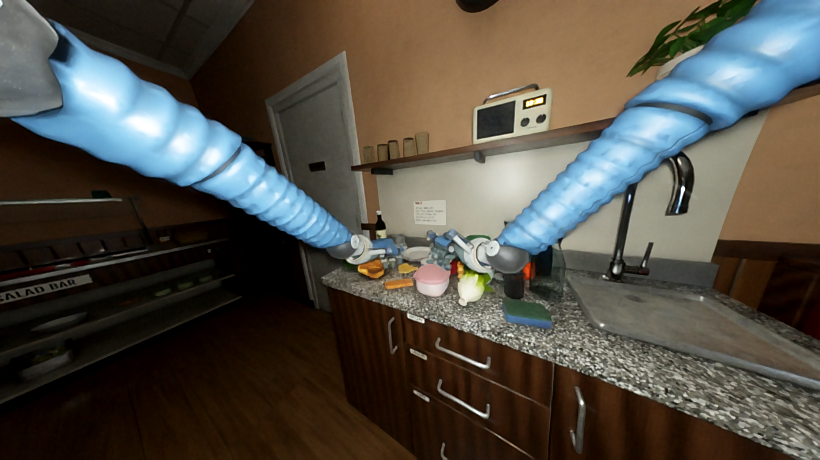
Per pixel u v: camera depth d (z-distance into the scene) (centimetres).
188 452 103.0
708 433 36.0
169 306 220.9
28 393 144.8
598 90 66.6
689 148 58.6
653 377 37.0
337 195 150.5
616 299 57.9
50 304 174.1
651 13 59.1
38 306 170.9
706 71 20.6
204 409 121.0
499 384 54.9
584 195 27.7
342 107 125.5
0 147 160.6
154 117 17.2
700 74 20.9
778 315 56.9
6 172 161.8
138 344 175.0
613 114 66.1
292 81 144.6
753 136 54.1
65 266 146.6
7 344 142.8
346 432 101.4
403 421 83.0
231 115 204.1
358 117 121.1
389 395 84.3
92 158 185.2
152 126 17.2
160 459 102.5
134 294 194.4
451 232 39.3
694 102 21.0
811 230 55.7
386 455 91.8
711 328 47.1
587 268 75.6
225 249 213.3
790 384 36.7
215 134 21.4
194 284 203.4
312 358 146.6
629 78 63.0
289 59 140.7
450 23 84.3
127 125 16.5
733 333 45.8
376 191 127.6
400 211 117.2
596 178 26.4
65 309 178.7
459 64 85.8
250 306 224.7
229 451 100.6
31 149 167.6
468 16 80.5
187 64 213.3
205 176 21.2
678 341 41.8
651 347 42.8
